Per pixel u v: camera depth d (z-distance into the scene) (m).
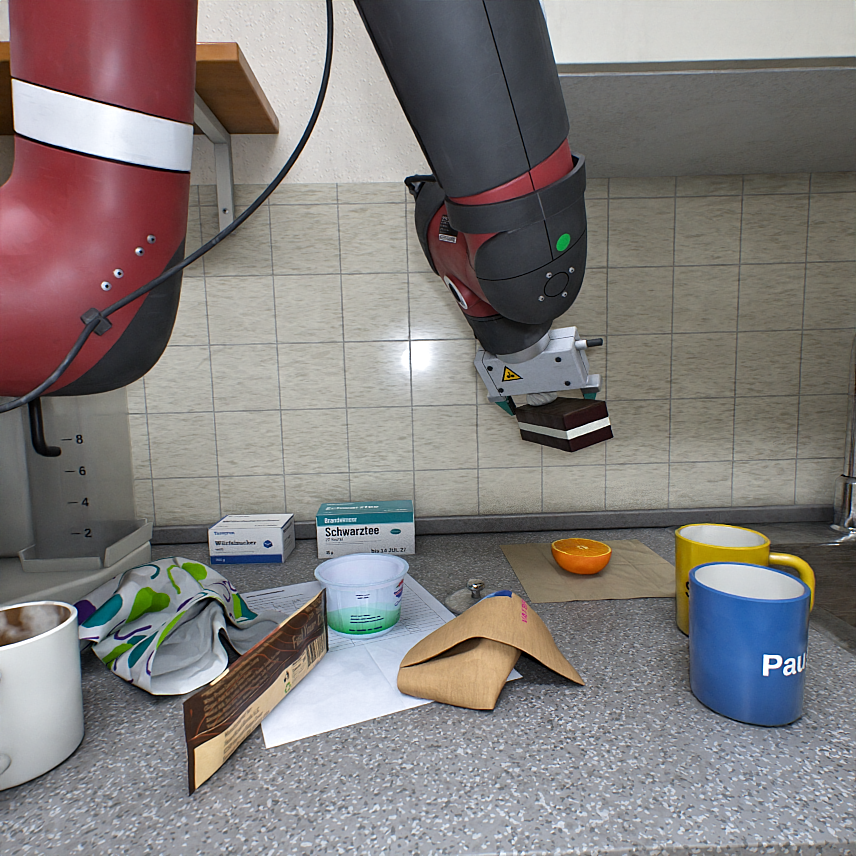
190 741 0.362
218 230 0.846
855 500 0.832
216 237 0.409
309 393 0.876
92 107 0.354
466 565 0.756
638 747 0.397
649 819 0.336
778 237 0.871
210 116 0.753
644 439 0.899
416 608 0.627
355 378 0.875
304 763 0.389
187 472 0.883
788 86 0.585
